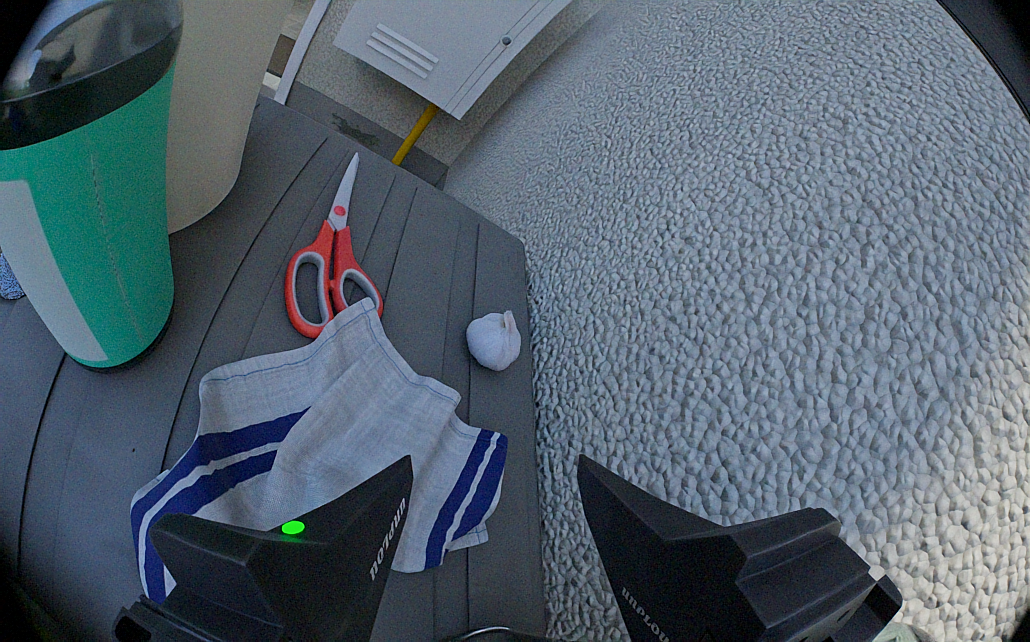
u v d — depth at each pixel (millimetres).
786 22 250
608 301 355
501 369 296
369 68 833
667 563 61
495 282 378
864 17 160
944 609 50
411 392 241
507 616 206
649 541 69
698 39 372
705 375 246
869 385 147
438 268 327
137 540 72
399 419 220
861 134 176
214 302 167
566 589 259
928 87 114
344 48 609
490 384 307
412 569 171
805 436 172
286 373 187
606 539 90
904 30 121
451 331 307
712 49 344
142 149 57
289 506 145
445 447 243
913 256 135
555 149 575
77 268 51
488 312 348
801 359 190
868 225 167
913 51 119
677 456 240
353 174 291
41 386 61
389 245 299
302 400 185
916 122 130
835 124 197
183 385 136
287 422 174
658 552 65
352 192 289
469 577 206
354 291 254
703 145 317
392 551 88
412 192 354
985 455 68
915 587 75
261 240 210
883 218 157
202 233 172
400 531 96
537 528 270
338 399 193
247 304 187
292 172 248
